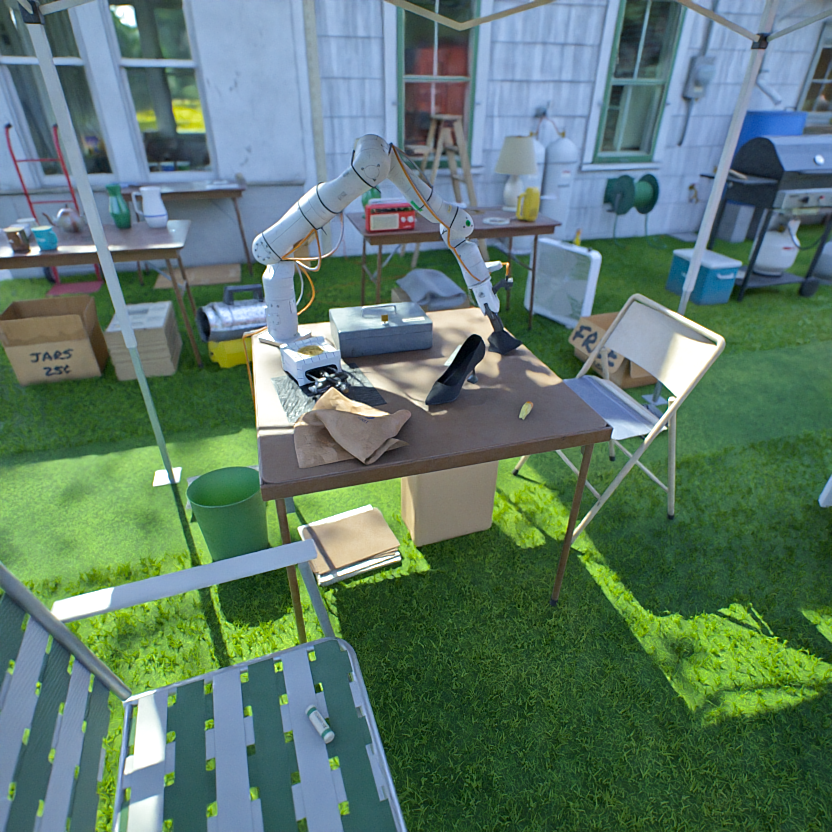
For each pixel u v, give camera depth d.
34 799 0.704
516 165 3.180
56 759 0.771
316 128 4.495
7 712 0.714
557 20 4.593
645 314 1.901
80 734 0.844
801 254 5.306
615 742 1.327
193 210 4.535
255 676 1.052
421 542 1.879
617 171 5.466
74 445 2.389
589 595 1.716
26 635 0.806
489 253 5.204
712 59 5.062
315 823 0.841
